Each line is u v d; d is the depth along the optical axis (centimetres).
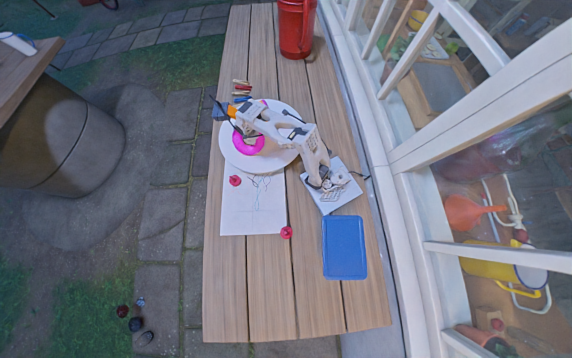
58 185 101.9
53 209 122.9
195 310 102.1
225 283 40.1
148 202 126.4
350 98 58.7
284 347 95.4
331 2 75.7
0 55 74.7
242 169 45.7
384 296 38.8
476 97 21.9
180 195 128.3
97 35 217.8
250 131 37.0
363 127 51.7
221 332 36.3
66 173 101.4
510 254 18.8
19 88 65.7
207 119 152.4
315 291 39.5
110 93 168.2
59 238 114.6
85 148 108.4
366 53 54.2
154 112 156.4
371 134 50.8
